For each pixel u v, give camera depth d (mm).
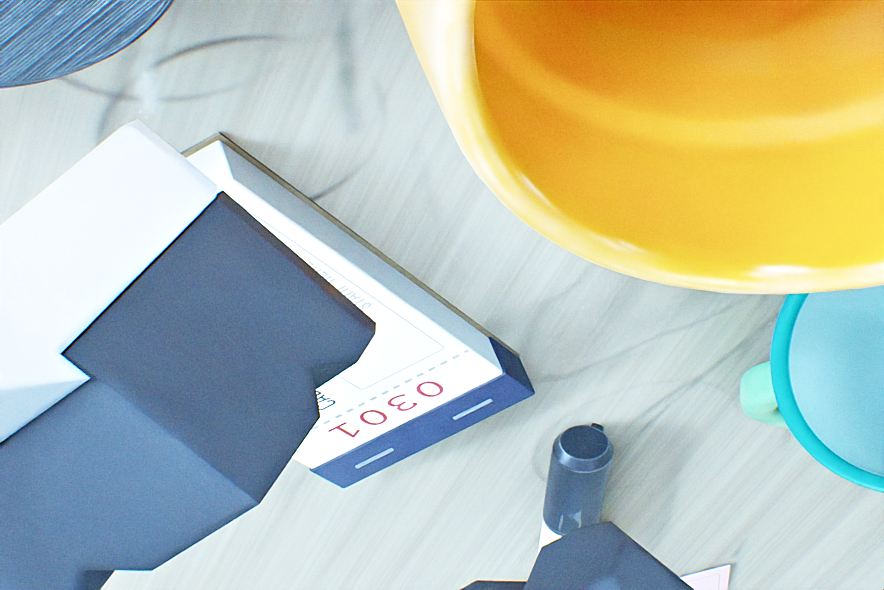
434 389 451
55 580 67
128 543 65
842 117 275
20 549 66
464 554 566
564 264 447
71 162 370
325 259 395
